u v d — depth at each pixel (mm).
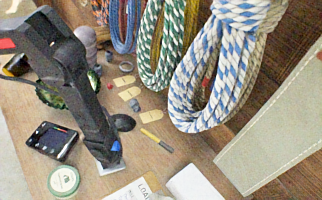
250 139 368
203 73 501
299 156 307
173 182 607
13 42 348
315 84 262
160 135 761
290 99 294
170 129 785
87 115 459
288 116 304
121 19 673
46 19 376
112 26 658
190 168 645
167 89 864
